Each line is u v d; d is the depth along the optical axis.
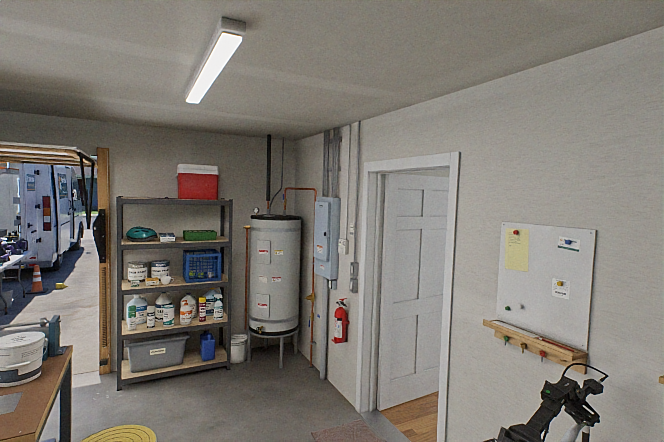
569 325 1.660
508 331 1.819
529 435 1.202
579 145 1.630
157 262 3.777
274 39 1.560
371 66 1.846
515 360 1.908
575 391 1.315
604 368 1.555
